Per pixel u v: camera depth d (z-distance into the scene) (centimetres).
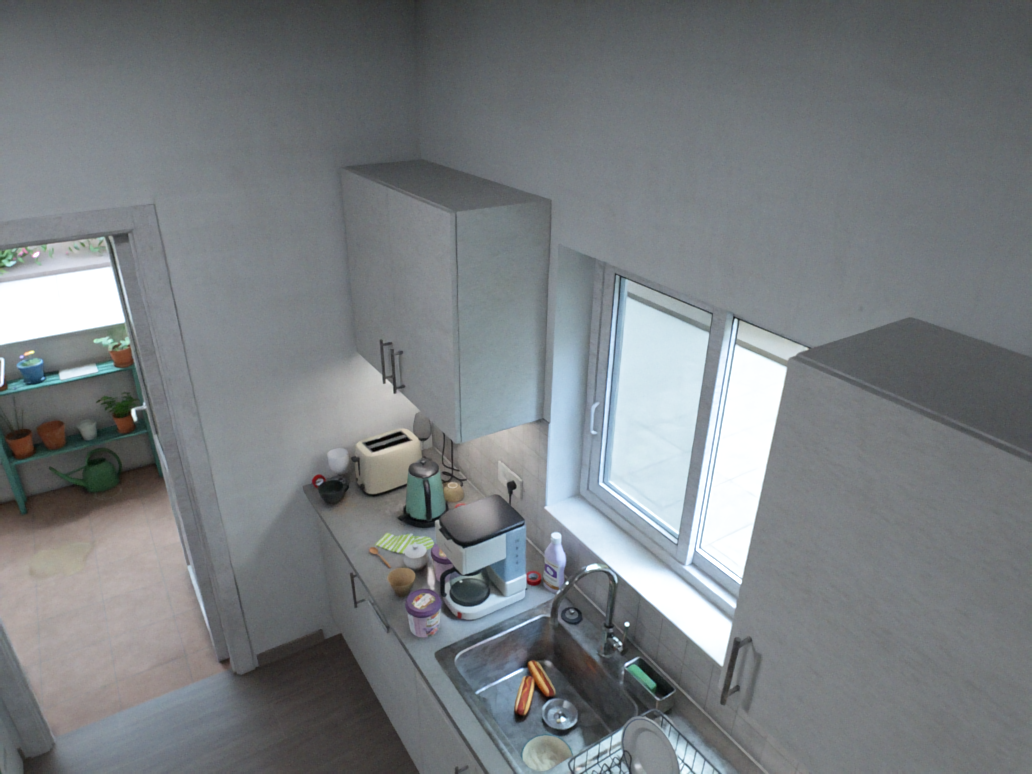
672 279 170.1
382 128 256.1
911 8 109.6
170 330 243.6
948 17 105.4
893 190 119.4
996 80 102.0
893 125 116.7
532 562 255.1
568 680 230.8
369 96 249.0
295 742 289.0
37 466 435.7
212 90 222.2
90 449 449.0
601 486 243.9
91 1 196.6
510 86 207.7
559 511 246.2
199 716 299.3
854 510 102.7
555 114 193.0
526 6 192.2
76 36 198.0
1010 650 87.4
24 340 402.9
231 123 228.9
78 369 418.2
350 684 315.7
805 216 135.2
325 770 278.0
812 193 132.7
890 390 96.3
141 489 448.1
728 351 183.9
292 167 244.8
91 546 397.7
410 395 244.9
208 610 310.5
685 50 149.9
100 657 326.7
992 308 110.3
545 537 254.4
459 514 225.7
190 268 240.2
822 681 115.6
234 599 301.4
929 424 89.9
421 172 241.6
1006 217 105.5
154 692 309.8
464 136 237.2
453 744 215.6
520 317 214.9
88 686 311.8
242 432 274.3
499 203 198.7
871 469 98.8
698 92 149.8
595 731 214.6
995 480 84.4
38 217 209.9
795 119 131.9
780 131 135.3
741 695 133.9
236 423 271.5
